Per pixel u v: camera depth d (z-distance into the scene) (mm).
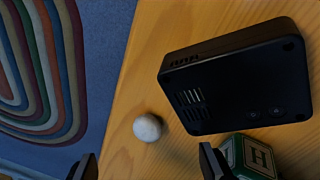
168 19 144
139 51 165
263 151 189
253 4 127
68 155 1407
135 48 164
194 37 148
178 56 148
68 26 775
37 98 1084
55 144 1342
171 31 149
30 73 977
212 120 160
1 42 901
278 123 148
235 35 134
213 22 139
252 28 131
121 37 766
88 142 1253
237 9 131
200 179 262
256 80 131
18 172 1638
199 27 143
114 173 299
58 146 1346
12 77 1025
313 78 149
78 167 145
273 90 132
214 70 132
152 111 204
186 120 165
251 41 121
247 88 136
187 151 231
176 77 142
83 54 847
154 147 240
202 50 139
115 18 725
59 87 995
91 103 1027
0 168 1595
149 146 240
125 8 695
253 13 130
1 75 1029
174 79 143
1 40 891
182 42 153
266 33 120
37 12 771
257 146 190
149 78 179
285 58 118
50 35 819
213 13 135
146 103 199
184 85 145
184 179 270
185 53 146
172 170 262
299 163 206
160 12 142
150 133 196
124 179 304
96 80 925
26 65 950
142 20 149
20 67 966
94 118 1096
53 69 929
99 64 865
